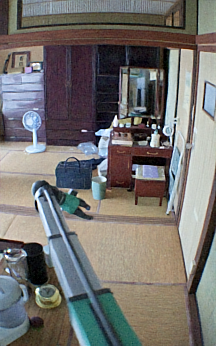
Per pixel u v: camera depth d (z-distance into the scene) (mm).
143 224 2897
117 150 3309
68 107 4676
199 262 1854
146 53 4171
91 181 3586
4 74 4681
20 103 4868
